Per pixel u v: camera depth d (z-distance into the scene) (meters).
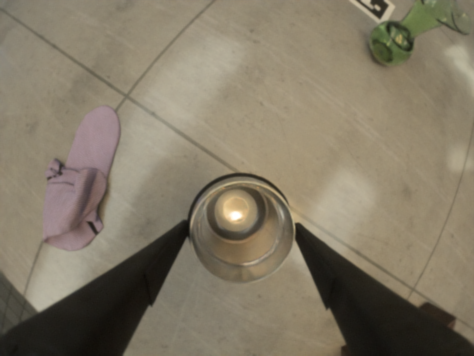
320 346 0.245
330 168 0.258
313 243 0.110
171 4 0.249
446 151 0.285
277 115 0.255
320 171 0.257
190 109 0.244
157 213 0.234
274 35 0.261
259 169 0.249
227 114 0.248
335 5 0.277
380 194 0.264
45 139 0.221
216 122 0.247
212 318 0.233
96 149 0.226
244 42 0.256
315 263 0.098
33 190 0.216
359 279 0.072
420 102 0.283
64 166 0.223
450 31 0.313
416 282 0.266
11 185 0.211
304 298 0.246
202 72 0.248
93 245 0.223
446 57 0.302
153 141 0.238
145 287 0.075
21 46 0.219
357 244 0.257
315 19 0.270
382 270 0.260
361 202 0.261
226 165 0.245
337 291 0.073
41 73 0.224
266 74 0.256
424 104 0.284
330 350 0.246
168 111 0.241
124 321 0.056
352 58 0.272
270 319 0.240
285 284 0.245
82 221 0.218
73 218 0.193
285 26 0.264
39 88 0.223
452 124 0.291
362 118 0.268
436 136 0.283
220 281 0.237
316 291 0.248
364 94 0.270
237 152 0.247
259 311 0.239
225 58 0.252
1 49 0.213
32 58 0.222
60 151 0.224
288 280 0.245
